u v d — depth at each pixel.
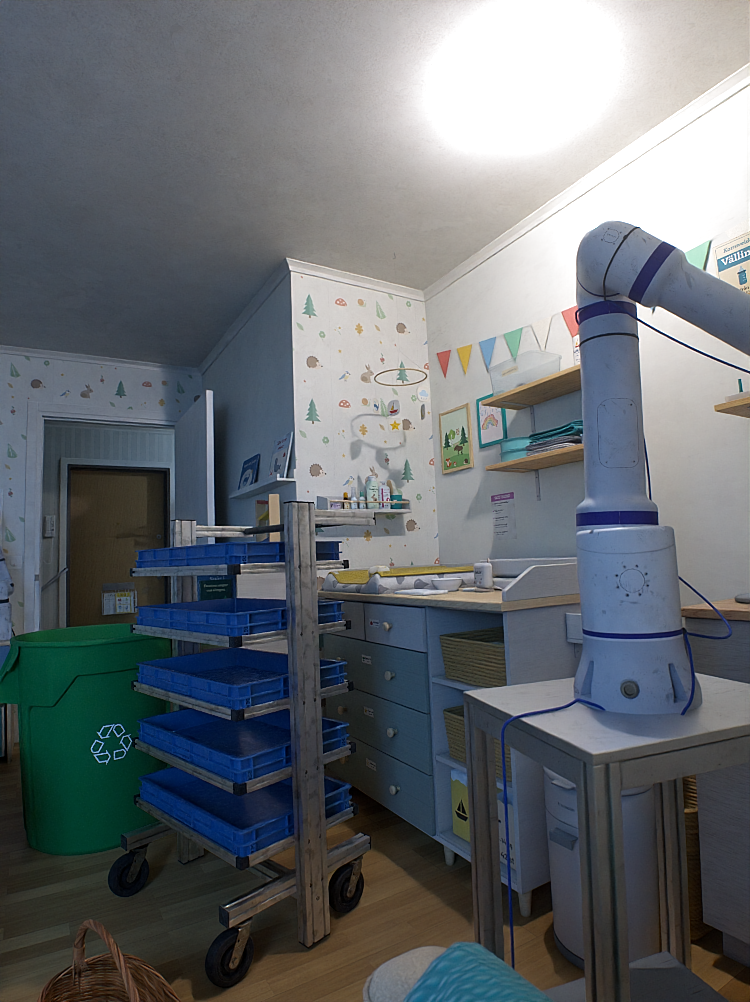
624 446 1.096
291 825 1.511
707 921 1.310
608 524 1.076
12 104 1.669
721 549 1.745
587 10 1.453
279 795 1.785
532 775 1.581
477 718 0.995
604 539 0.905
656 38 1.540
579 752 0.713
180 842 1.910
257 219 2.366
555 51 1.586
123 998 1.176
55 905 1.671
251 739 1.789
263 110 1.773
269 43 1.528
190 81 1.641
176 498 3.931
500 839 1.649
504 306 2.600
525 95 1.668
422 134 1.913
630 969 0.997
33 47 1.480
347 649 2.374
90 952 1.453
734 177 1.707
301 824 1.483
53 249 2.490
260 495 3.047
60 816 1.983
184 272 2.770
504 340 2.598
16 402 3.561
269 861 1.647
